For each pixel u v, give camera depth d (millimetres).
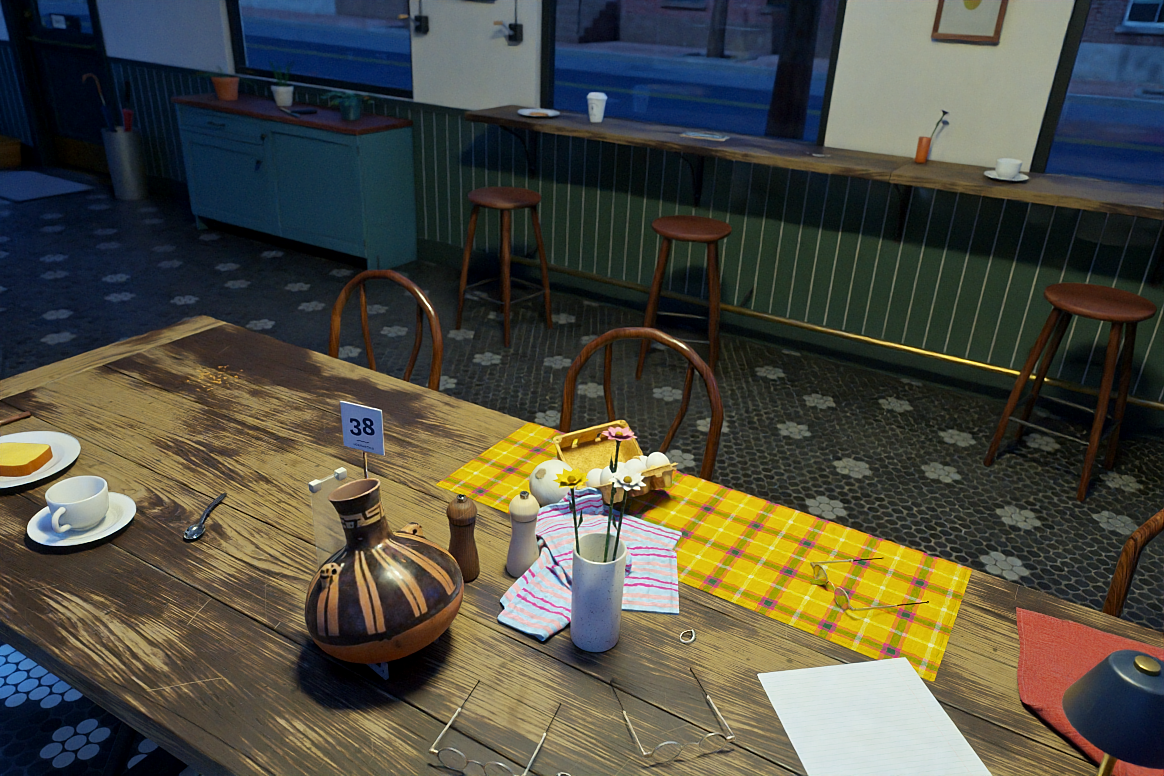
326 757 1033
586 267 4648
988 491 3110
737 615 1288
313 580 1131
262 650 1186
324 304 4507
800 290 4074
